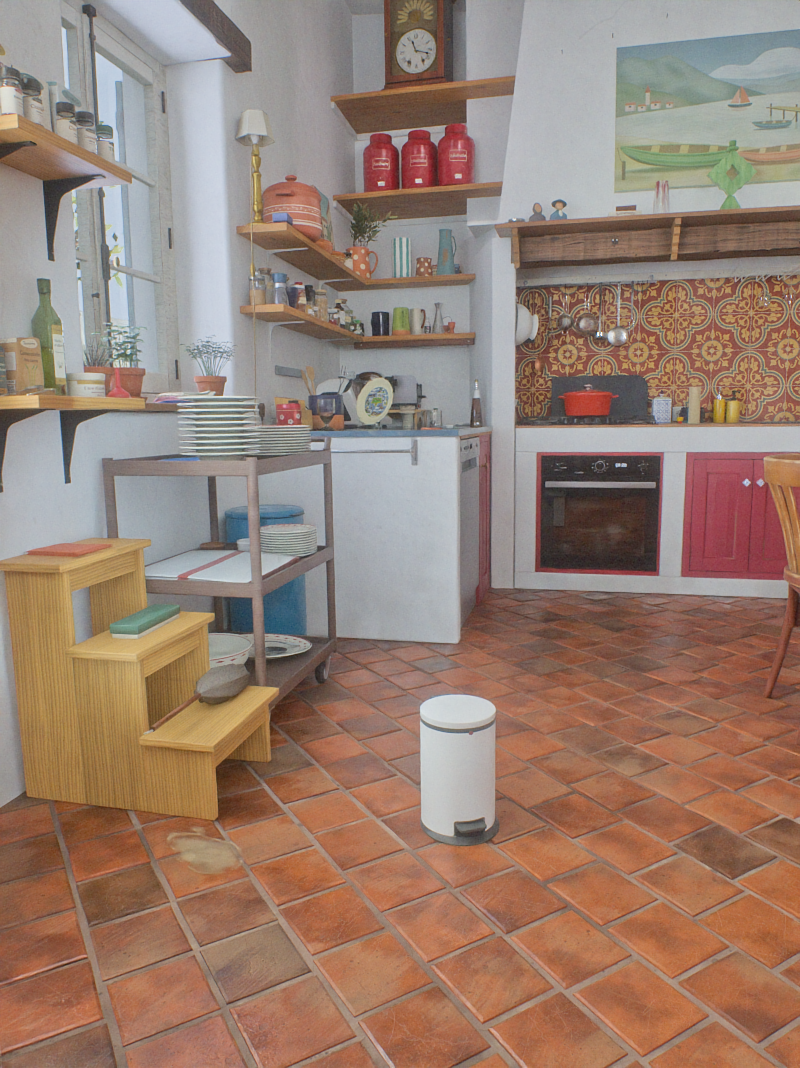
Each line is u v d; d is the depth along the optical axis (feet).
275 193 10.668
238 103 10.248
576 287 14.432
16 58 5.977
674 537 12.824
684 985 4.048
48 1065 3.572
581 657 9.664
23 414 5.791
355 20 15.795
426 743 5.529
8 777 6.115
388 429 10.820
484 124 14.390
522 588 13.596
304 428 8.480
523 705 8.085
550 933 4.486
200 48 9.386
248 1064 3.599
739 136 11.794
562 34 12.490
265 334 11.397
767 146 11.704
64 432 6.673
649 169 12.113
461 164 13.988
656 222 11.805
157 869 5.208
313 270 12.943
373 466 10.150
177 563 7.574
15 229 6.042
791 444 12.186
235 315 10.311
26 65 6.088
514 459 13.290
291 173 12.369
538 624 11.228
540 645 10.203
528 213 12.665
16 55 5.976
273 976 4.162
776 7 11.732
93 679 5.867
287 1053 3.643
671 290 14.058
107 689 5.851
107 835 5.644
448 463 9.913
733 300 13.841
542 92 12.580
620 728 7.437
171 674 6.877
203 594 6.936
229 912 4.721
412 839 5.533
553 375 14.778
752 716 7.671
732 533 12.651
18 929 4.554
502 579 13.612
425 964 4.267
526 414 15.009
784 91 11.630
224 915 4.692
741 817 5.750
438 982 4.127
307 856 5.322
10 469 6.071
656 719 7.643
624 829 5.614
